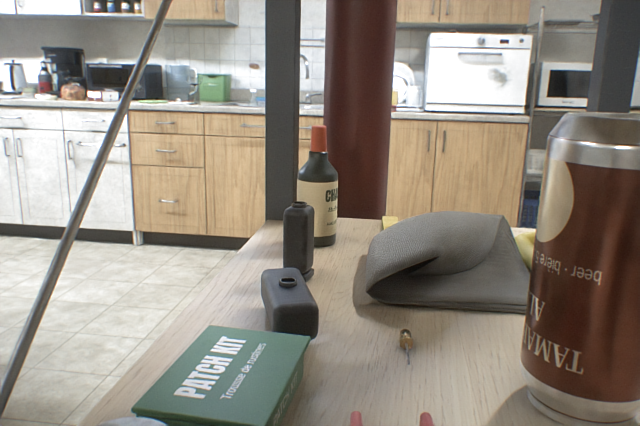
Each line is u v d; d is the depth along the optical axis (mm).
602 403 274
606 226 255
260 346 310
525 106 3494
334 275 498
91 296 2808
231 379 276
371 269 451
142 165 3493
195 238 3639
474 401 309
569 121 268
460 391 318
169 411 249
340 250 570
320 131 561
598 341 267
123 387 314
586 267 263
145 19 3574
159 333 2430
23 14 3668
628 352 266
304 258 472
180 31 3862
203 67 3901
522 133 3141
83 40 3976
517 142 3156
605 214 254
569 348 275
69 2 3589
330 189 567
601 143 250
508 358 358
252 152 3374
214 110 3331
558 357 280
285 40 629
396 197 3324
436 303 429
